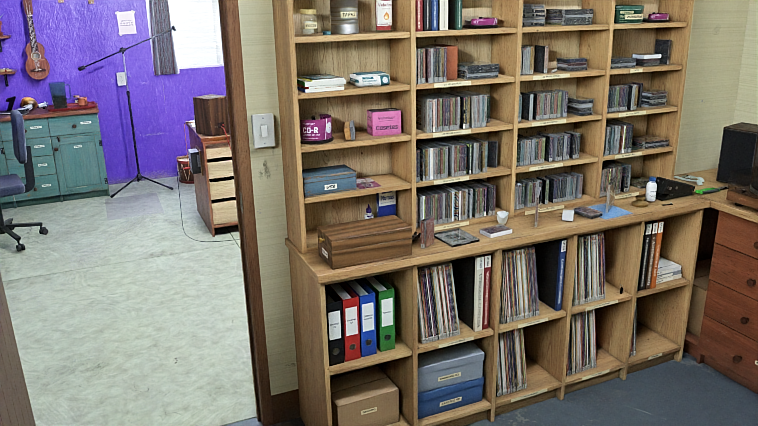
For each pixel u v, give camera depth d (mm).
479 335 2614
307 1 2329
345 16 2263
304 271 2408
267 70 2350
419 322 2516
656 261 2933
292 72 2194
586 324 2889
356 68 2475
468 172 2612
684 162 3339
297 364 2731
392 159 2634
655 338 3226
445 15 2385
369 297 2402
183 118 6488
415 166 2487
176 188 6207
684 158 3331
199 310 3800
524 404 2863
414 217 2549
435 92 2638
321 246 2339
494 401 2742
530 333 3048
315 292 2313
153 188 6222
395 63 2479
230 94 2362
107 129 6229
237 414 2851
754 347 2830
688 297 3065
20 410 2059
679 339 3151
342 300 2359
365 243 2281
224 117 4794
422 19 2354
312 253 2404
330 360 2402
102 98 6132
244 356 3310
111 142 6277
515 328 2682
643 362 3112
